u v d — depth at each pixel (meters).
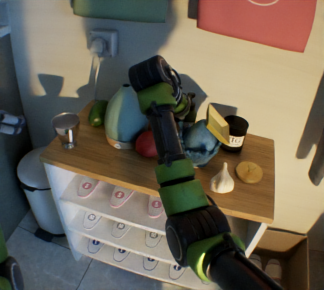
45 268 1.114
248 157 0.821
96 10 0.721
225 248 0.412
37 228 1.273
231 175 0.759
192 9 0.728
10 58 0.971
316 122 0.815
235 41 0.749
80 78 0.977
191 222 0.484
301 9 0.574
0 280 0.414
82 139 0.832
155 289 1.098
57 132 0.740
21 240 1.206
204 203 0.527
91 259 1.183
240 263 0.379
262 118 0.870
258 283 0.331
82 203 0.884
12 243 1.183
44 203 1.088
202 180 0.738
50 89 1.048
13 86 1.040
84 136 0.844
